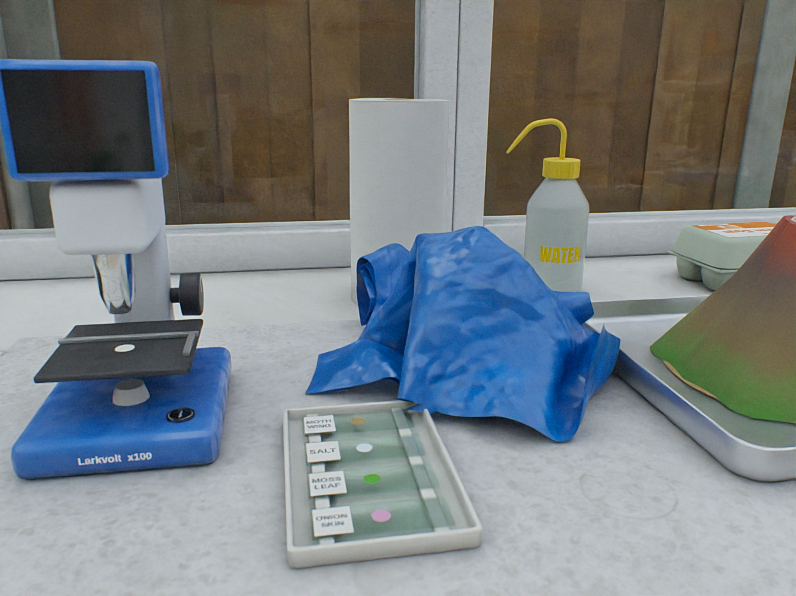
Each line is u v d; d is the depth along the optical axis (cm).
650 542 35.2
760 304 50.7
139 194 38.9
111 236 39.1
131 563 33.4
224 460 42.4
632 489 39.8
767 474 39.9
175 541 35.0
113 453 40.1
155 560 33.6
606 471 41.6
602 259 98.6
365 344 53.2
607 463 42.4
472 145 90.7
